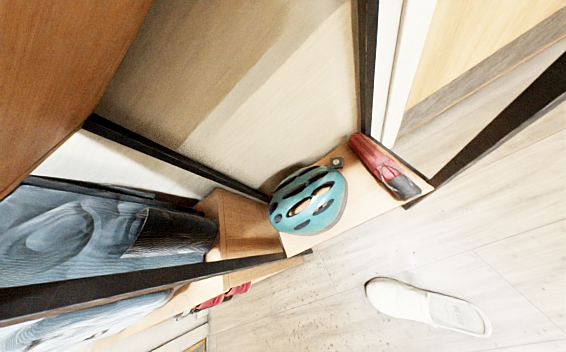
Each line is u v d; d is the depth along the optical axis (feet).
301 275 1.985
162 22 0.551
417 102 1.467
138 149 0.773
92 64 0.370
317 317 1.704
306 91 0.963
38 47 0.205
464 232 1.334
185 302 0.989
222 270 0.725
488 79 1.560
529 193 1.220
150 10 0.522
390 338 1.336
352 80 1.014
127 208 0.831
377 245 1.651
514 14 1.047
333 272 1.789
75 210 0.655
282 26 0.673
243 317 2.221
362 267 1.650
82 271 0.583
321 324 1.657
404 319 1.334
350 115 1.276
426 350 1.205
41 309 0.317
